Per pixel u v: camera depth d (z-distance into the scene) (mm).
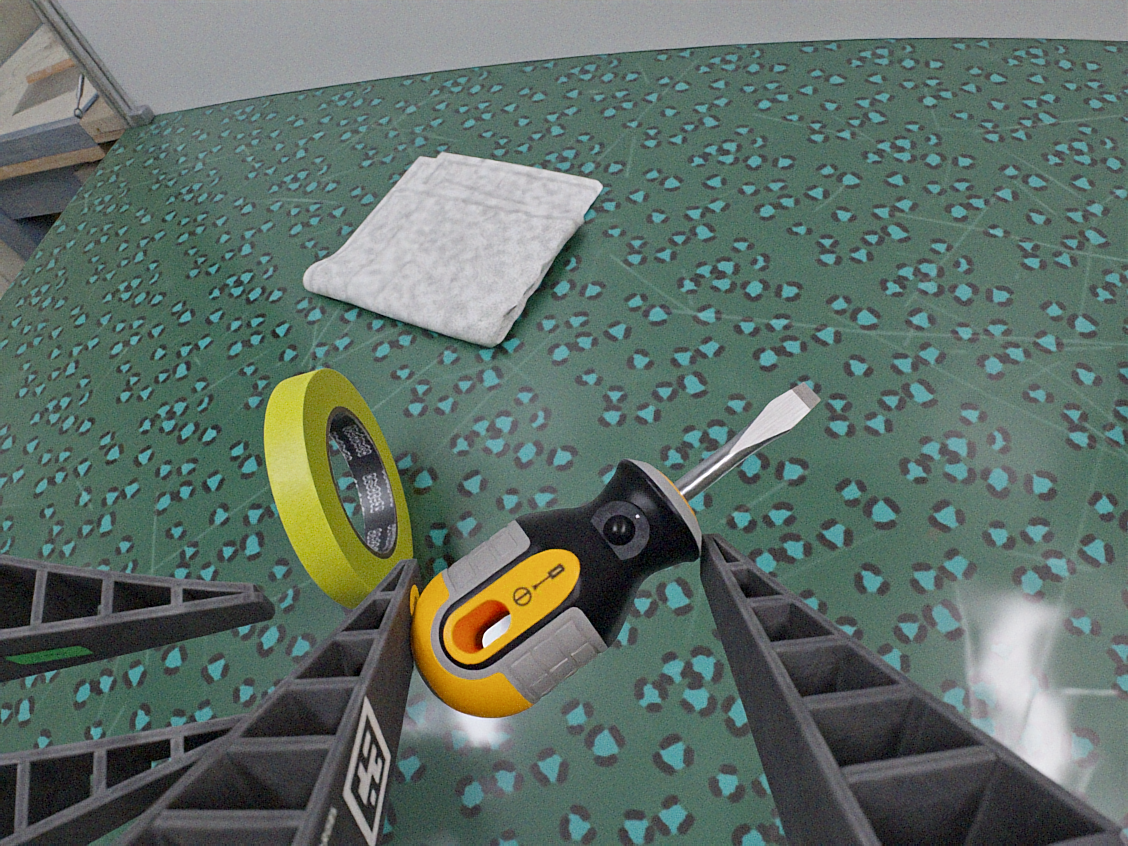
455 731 317
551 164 527
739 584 131
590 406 399
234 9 606
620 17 565
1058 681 273
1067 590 291
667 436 378
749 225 450
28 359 545
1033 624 287
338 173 583
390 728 112
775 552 332
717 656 311
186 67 674
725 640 128
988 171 435
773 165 477
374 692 105
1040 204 411
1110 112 444
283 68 662
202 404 467
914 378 365
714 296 424
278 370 469
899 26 523
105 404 491
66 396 507
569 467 381
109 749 106
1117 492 308
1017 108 463
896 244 417
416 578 143
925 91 490
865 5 514
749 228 449
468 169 533
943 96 484
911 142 463
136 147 707
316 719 106
